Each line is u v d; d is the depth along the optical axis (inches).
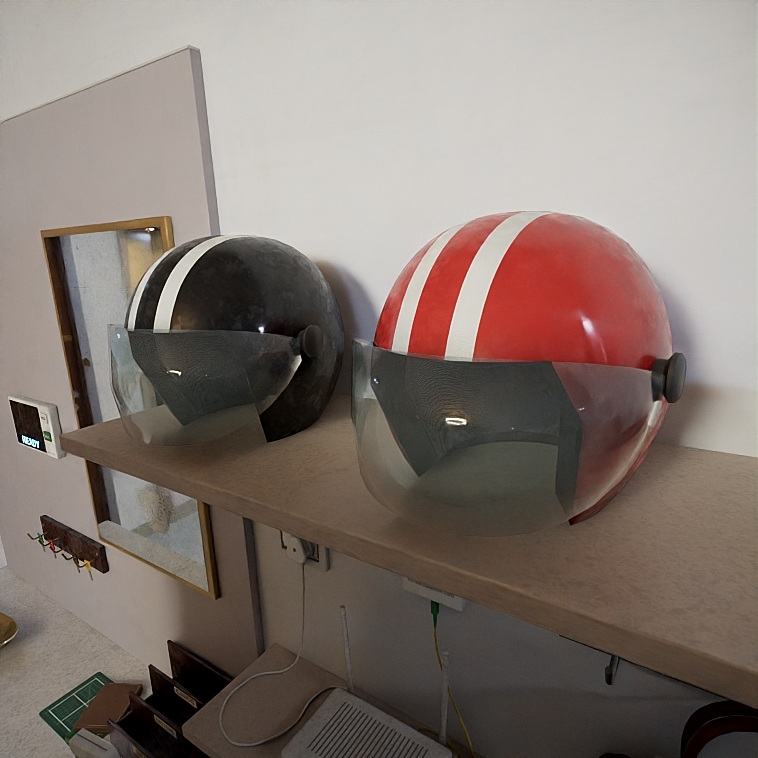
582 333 11.38
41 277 42.90
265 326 18.83
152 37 30.17
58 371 45.02
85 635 52.49
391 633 30.02
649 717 22.25
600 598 11.00
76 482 48.02
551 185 19.69
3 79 40.58
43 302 43.70
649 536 13.26
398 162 23.08
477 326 11.48
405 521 14.43
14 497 58.04
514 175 20.37
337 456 19.29
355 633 31.80
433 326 11.99
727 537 13.11
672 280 18.15
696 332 18.09
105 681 46.49
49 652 50.42
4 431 55.29
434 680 28.91
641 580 11.54
